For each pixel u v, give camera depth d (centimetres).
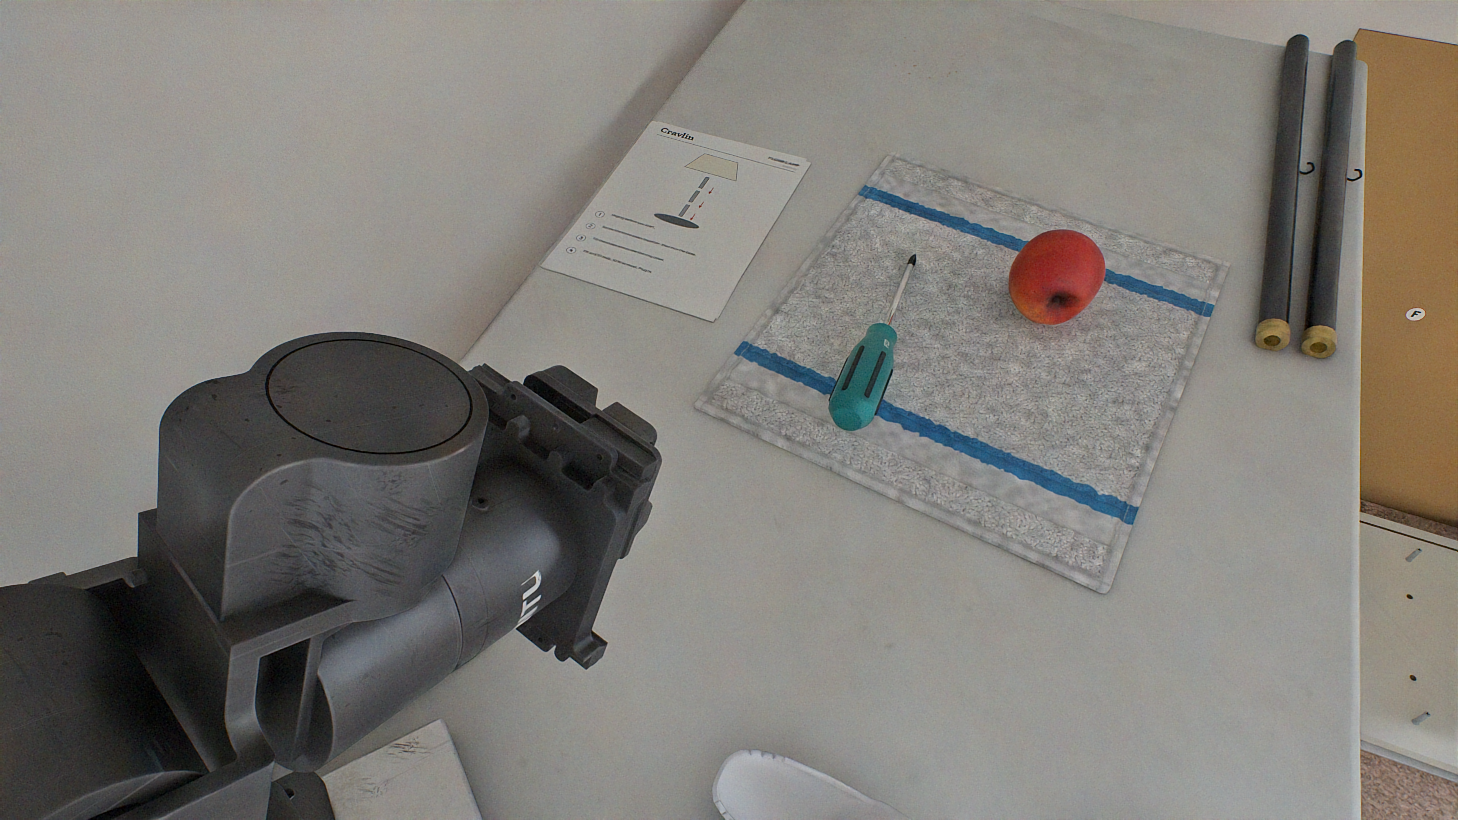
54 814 20.5
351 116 56.4
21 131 39.3
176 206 47.1
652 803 50.4
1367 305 130.3
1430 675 129.9
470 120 67.6
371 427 23.3
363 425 23.2
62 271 42.7
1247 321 72.6
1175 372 68.9
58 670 22.9
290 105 51.8
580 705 53.6
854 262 75.8
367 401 24.0
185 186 47.2
